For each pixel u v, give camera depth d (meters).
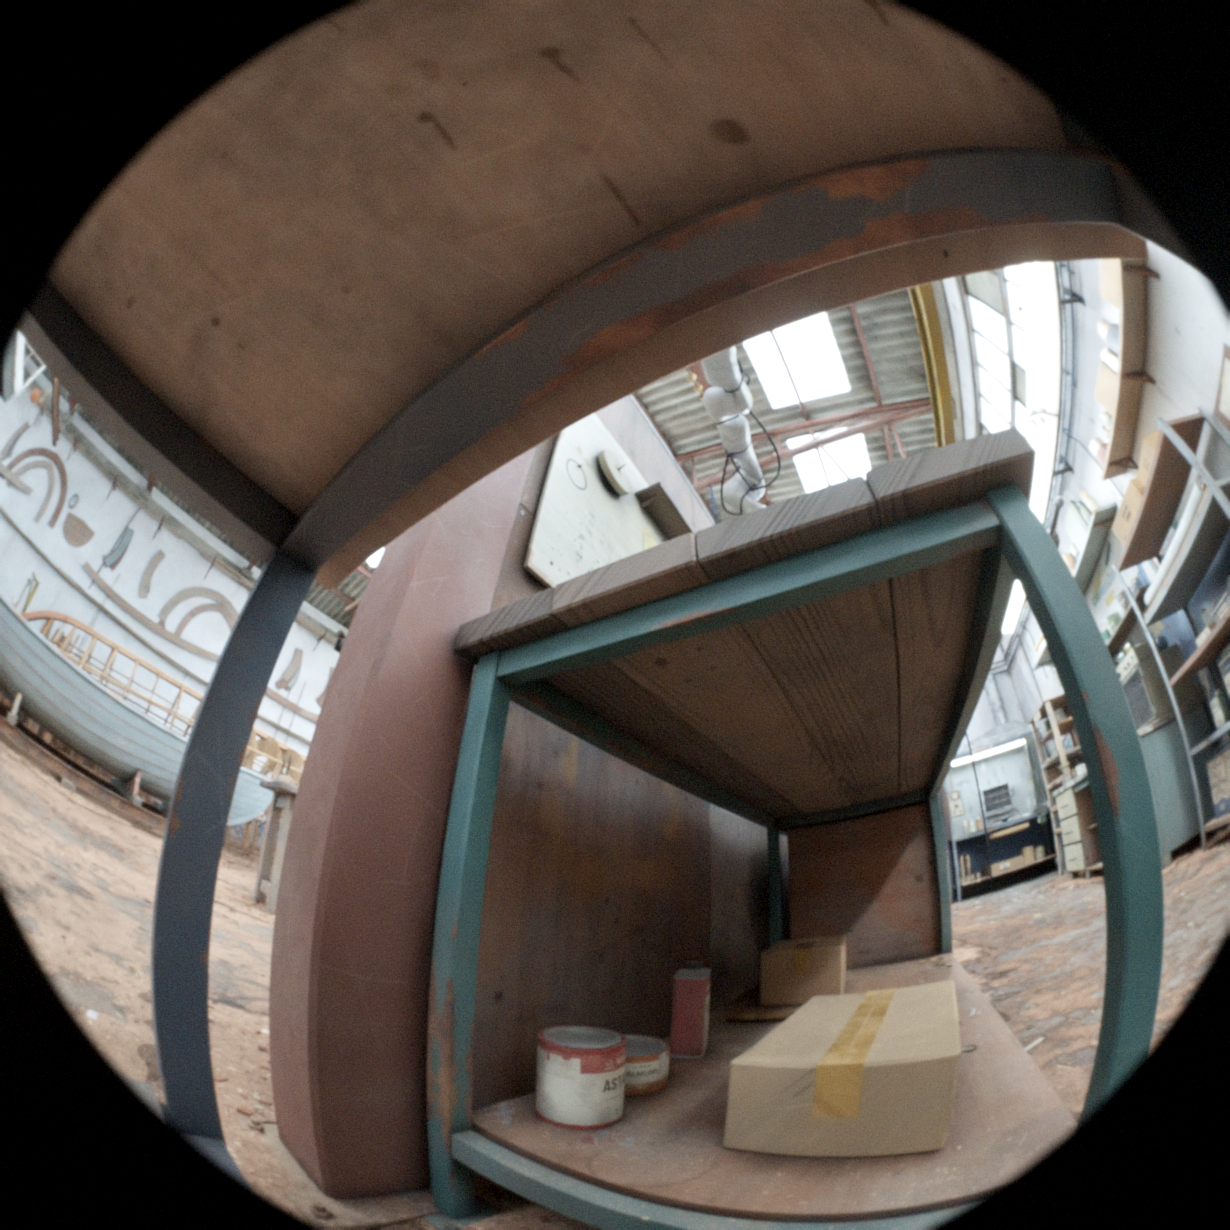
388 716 0.489
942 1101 0.160
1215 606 0.717
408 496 0.316
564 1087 0.323
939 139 0.085
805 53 0.066
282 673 8.046
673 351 0.223
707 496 7.415
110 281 0.090
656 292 0.163
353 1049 0.267
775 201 0.121
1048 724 3.134
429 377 0.235
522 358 0.192
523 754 0.718
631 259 0.151
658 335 0.216
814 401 5.313
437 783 0.522
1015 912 1.868
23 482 2.264
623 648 0.497
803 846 1.509
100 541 4.363
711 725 0.781
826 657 0.576
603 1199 0.154
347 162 0.111
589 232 0.166
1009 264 0.131
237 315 0.169
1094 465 1.892
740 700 0.692
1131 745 0.160
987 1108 0.144
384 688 0.495
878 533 0.375
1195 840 0.769
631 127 0.117
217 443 0.251
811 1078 0.253
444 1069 0.289
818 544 0.405
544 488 0.967
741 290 0.159
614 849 0.850
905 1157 0.130
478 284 0.188
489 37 0.064
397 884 0.419
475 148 0.121
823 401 5.253
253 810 3.524
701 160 0.130
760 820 1.420
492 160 0.129
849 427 5.479
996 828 3.764
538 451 1.013
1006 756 4.452
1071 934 0.888
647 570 0.465
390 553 0.672
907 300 3.604
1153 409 1.010
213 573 6.901
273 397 0.229
